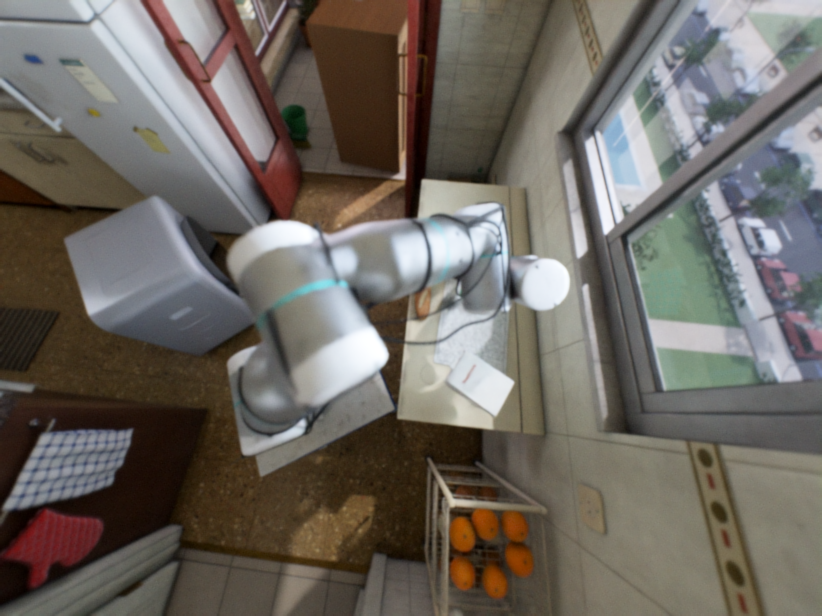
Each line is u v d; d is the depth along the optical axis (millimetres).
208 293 1306
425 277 357
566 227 876
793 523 313
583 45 877
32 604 813
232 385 543
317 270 264
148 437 1233
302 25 2848
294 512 1409
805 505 305
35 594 850
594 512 618
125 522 1161
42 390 1456
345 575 1315
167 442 1338
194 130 1339
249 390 308
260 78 1627
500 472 1223
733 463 376
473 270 515
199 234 1428
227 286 1455
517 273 524
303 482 1460
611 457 596
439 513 1261
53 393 1360
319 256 276
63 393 1431
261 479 1464
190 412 1467
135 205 1300
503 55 1366
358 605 1178
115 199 1916
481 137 1781
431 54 1384
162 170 1482
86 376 1664
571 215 832
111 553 1119
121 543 1152
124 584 1095
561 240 899
